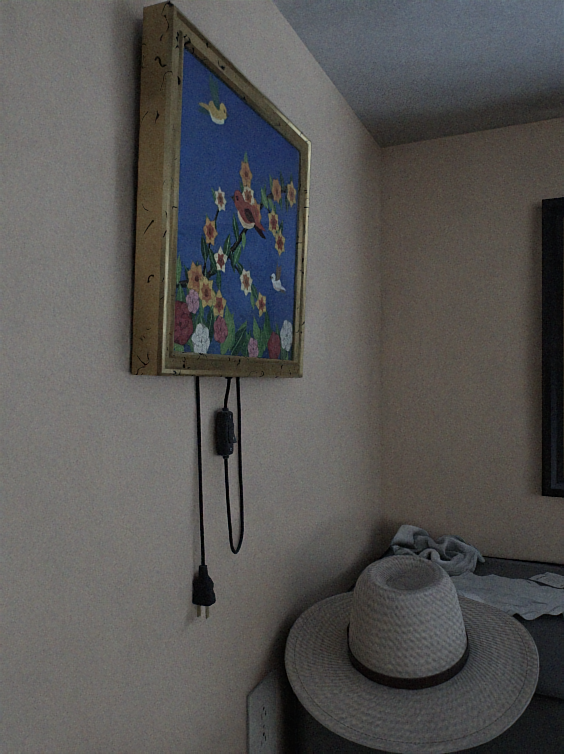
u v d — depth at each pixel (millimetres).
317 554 1109
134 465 624
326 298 1152
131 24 620
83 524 557
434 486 1455
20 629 491
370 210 1429
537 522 1356
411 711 750
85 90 559
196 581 721
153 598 654
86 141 560
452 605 820
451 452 1438
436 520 1453
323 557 1138
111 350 592
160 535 666
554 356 1316
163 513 671
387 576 882
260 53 892
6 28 478
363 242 1377
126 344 613
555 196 1341
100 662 578
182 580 705
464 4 938
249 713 850
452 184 1438
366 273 1399
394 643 788
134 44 624
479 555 1316
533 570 1279
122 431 607
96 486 572
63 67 534
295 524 1014
